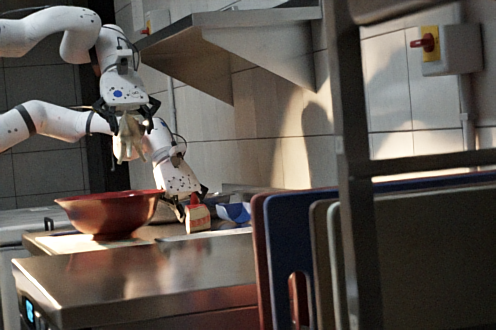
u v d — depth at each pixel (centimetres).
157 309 159.2
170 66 321.0
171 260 201.3
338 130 102.4
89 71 604.9
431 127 204.9
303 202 139.5
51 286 178.9
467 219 121.4
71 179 641.1
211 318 161.9
